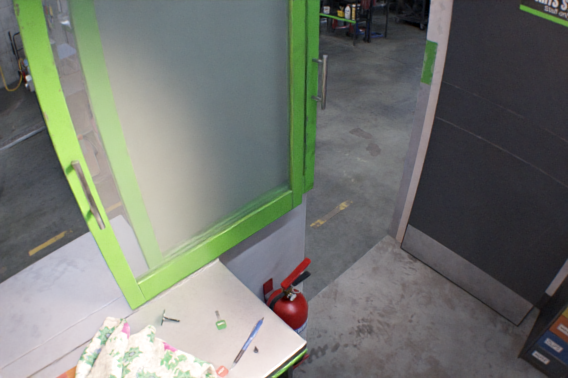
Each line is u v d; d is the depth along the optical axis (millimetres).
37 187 2767
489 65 1265
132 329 762
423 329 1760
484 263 1726
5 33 4617
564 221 1261
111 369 607
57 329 745
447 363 1594
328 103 3702
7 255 2167
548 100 1121
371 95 3859
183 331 763
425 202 1879
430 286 1967
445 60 1416
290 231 1219
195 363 680
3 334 712
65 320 767
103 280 866
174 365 688
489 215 1591
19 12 362
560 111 1096
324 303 1920
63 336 733
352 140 3147
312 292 1978
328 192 2619
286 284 1129
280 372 722
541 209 1343
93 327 759
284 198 996
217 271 891
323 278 2048
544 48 1033
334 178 2741
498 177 1469
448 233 1844
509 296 1663
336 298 1942
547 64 1055
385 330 1775
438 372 1563
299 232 1262
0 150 3327
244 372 690
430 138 1676
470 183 1606
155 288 817
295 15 706
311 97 909
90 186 585
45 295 819
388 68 4524
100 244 654
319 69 4456
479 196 1595
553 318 1291
